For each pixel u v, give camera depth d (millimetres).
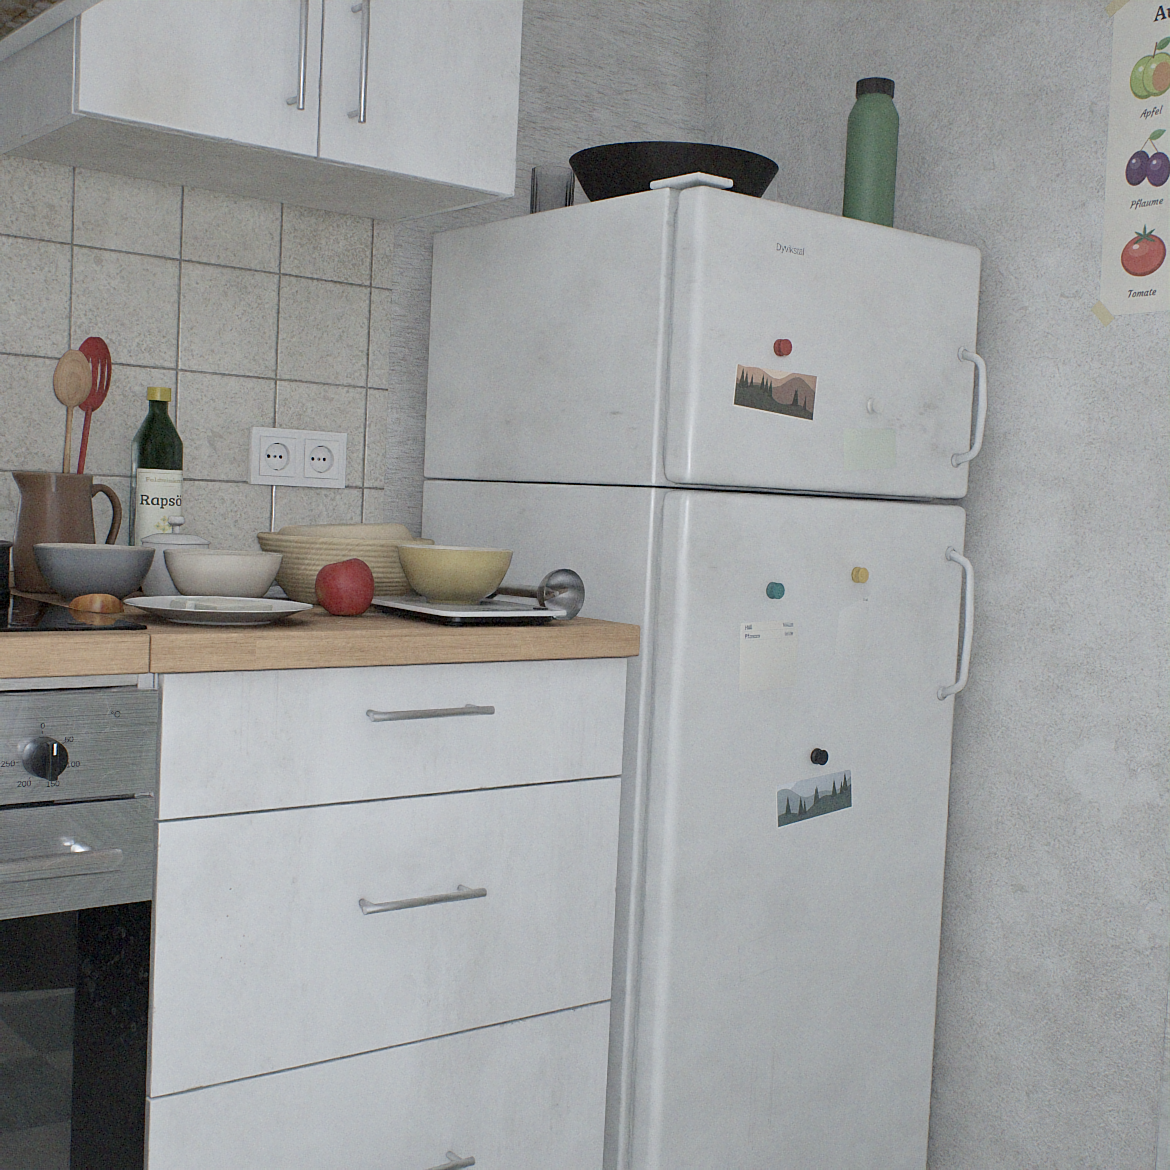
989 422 2209
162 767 1512
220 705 1545
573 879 1849
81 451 1979
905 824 2167
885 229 2052
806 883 2047
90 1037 1486
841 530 2039
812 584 2012
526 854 1801
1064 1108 2111
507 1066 1807
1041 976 2140
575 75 2503
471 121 2008
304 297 2223
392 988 1699
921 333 2110
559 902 1838
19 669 1397
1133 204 2029
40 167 1976
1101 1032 2066
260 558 1798
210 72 1781
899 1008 2189
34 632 1441
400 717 1638
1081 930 2090
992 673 2205
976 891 2227
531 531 2111
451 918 1741
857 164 2213
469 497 2230
